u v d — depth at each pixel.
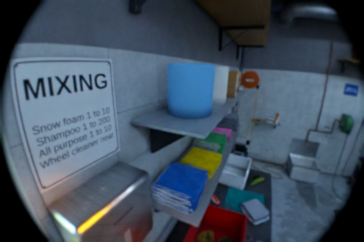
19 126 0.268
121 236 0.405
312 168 2.651
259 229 1.020
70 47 0.344
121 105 0.521
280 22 2.731
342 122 2.496
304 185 2.679
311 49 2.627
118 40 0.468
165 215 0.949
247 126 3.499
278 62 2.934
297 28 2.639
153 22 0.598
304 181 2.770
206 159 0.892
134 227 0.456
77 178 0.407
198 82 0.565
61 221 0.302
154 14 0.595
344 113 2.607
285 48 2.818
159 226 0.895
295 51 2.756
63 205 0.341
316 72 2.683
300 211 2.124
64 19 0.316
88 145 0.425
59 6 0.297
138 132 0.618
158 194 0.645
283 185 2.716
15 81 0.250
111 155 0.511
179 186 0.648
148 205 0.514
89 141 0.426
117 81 0.491
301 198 2.378
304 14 2.105
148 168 0.715
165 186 0.646
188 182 0.673
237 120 1.445
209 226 1.051
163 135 0.661
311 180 2.707
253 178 1.575
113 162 0.522
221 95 0.845
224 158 1.010
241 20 1.183
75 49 0.356
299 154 3.142
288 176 2.951
